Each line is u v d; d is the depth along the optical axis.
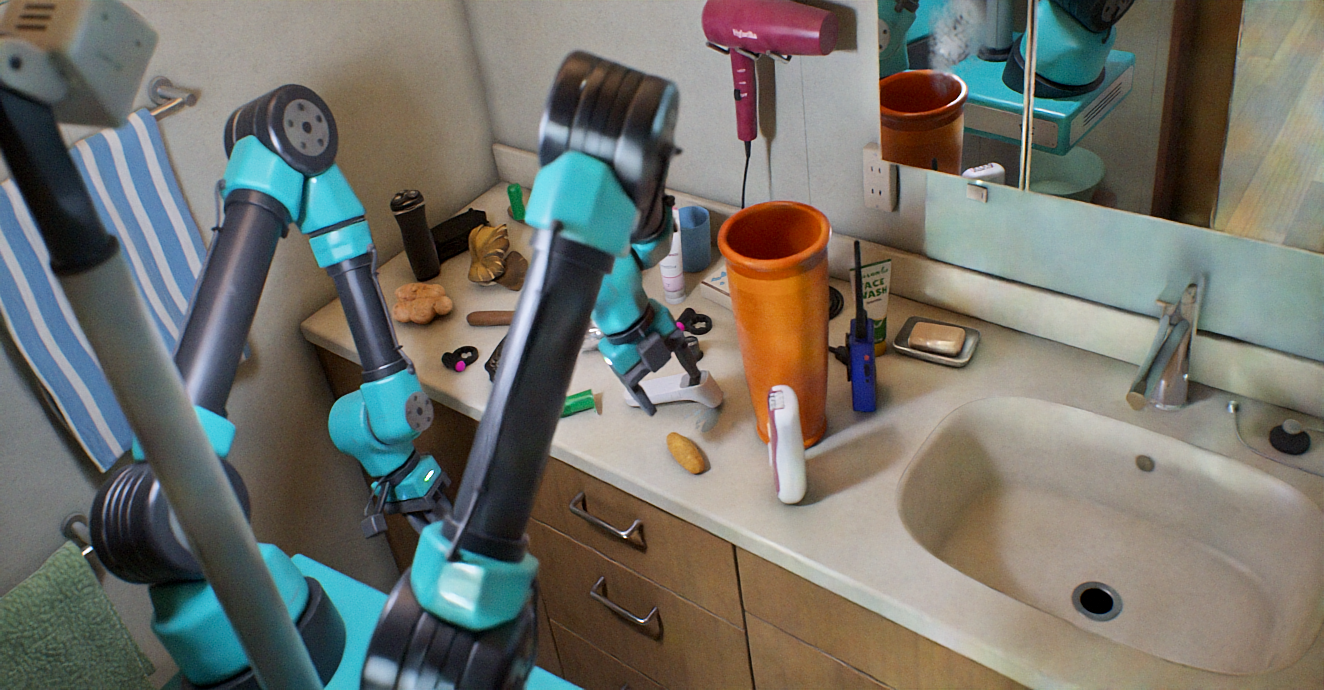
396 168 2.028
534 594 0.984
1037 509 1.522
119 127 0.826
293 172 1.369
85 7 0.787
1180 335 1.353
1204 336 1.433
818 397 1.447
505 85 2.104
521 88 2.078
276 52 1.781
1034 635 1.207
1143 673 1.151
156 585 1.202
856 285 1.426
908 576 1.296
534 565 0.988
